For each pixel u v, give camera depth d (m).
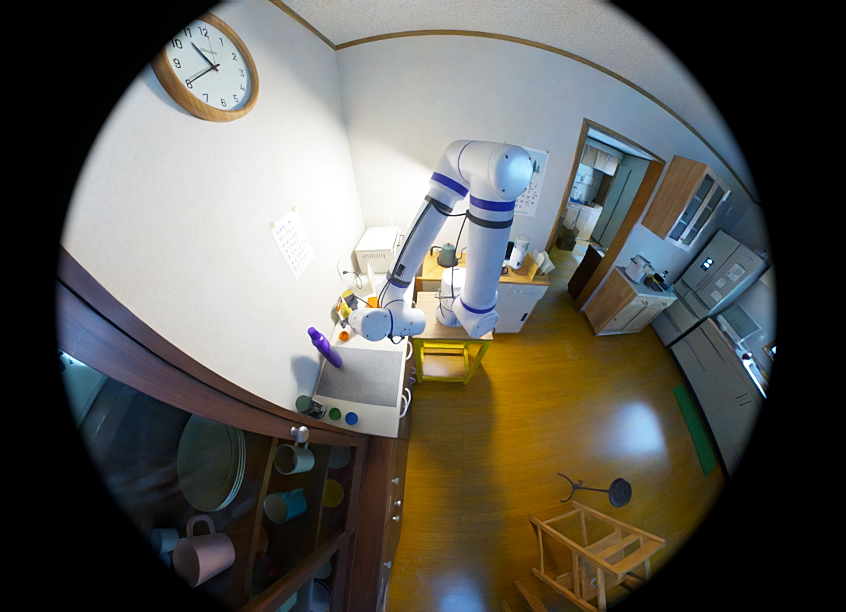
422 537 0.731
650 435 0.805
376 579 0.237
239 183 0.328
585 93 0.451
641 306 1.241
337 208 0.955
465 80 0.590
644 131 0.436
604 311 1.557
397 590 0.426
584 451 0.966
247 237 0.406
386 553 0.364
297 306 0.690
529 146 0.831
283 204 0.534
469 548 0.640
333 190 0.875
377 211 1.323
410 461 1.155
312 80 0.421
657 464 0.593
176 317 0.210
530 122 0.710
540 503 0.783
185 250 0.222
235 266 0.377
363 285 1.237
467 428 1.309
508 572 0.453
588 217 2.965
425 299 1.179
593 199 2.833
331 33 0.311
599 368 1.457
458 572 0.513
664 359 1.274
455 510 0.865
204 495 0.106
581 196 2.943
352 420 0.678
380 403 0.731
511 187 0.346
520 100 0.620
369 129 0.857
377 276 1.292
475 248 0.529
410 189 1.182
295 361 0.662
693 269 0.907
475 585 0.423
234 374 0.364
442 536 0.728
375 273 1.316
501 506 0.836
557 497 0.777
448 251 1.325
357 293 1.188
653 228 0.817
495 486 0.955
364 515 0.415
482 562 0.547
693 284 0.924
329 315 0.966
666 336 1.347
